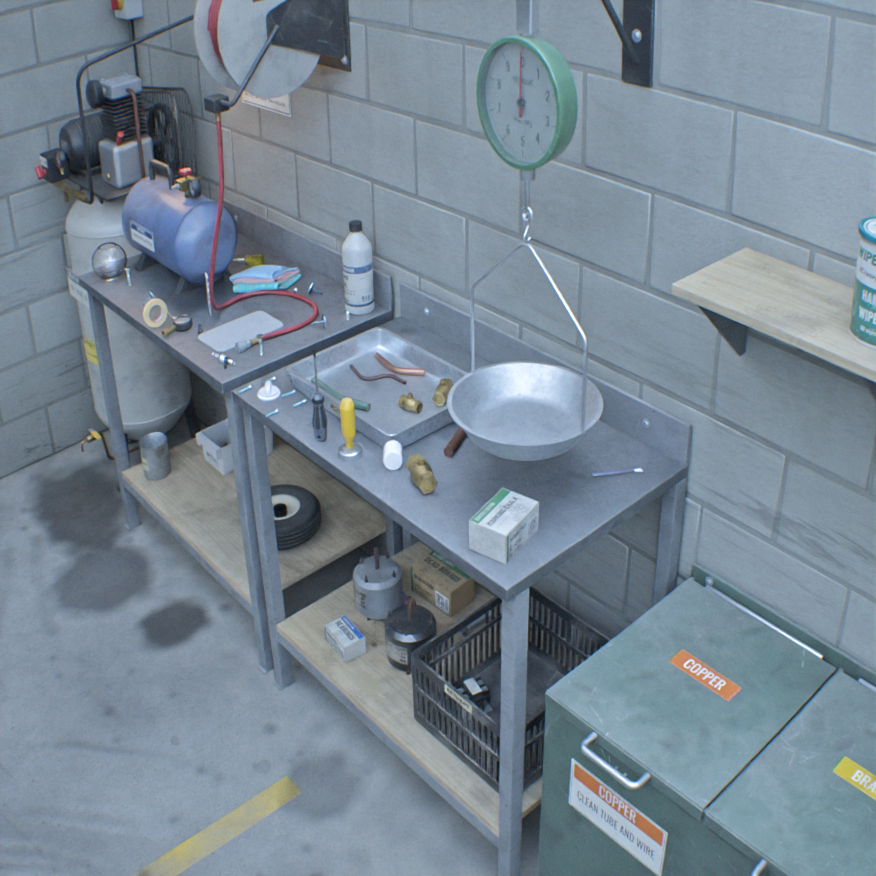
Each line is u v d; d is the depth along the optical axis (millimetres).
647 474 2301
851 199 1813
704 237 2112
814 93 1804
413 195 2825
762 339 2078
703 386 2240
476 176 2603
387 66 2736
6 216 3773
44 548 3709
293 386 2669
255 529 2953
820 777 1877
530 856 2579
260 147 3366
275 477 3625
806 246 1926
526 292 2594
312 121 3089
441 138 2660
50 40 3658
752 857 1770
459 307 2818
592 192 2316
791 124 1865
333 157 3060
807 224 1906
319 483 3586
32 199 3823
